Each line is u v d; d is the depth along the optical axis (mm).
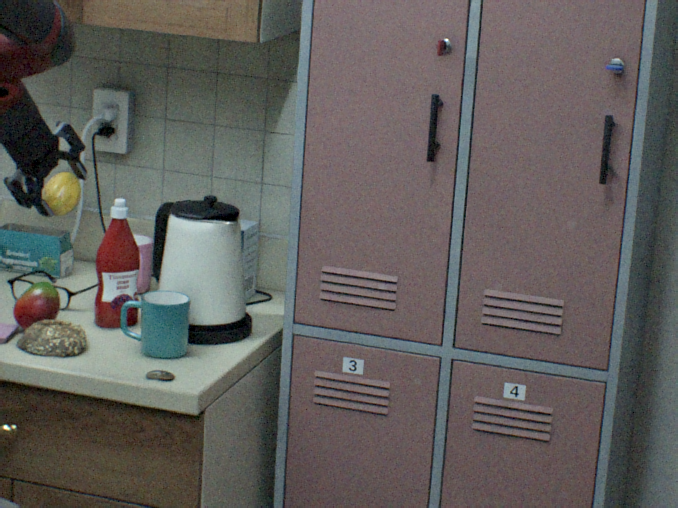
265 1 2964
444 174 2895
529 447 2952
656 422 3216
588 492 2941
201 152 3338
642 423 3224
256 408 3050
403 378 2988
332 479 3062
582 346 2891
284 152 3293
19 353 2878
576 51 2794
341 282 2979
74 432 2858
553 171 2844
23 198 2690
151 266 3268
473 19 2828
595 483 3012
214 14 2963
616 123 2801
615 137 2806
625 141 2803
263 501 3156
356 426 3029
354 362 3005
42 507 2906
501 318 2919
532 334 2910
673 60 3061
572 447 2932
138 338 2937
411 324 2964
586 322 2881
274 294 3317
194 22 2976
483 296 2919
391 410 3006
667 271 3153
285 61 3256
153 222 3383
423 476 3015
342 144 2931
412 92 2881
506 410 2949
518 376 2932
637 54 2769
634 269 2898
